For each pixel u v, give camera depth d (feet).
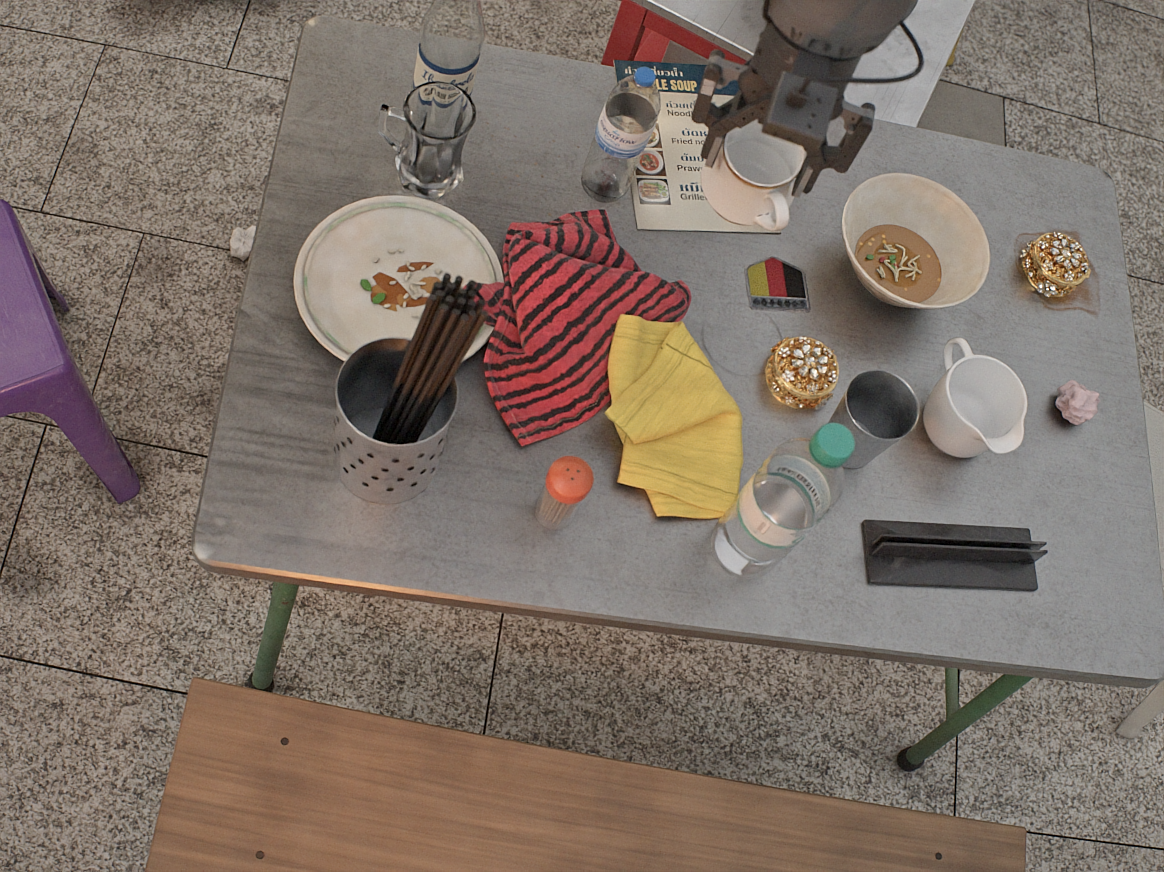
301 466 3.924
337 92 4.487
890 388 4.159
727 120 3.618
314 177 4.333
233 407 3.957
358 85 4.515
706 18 5.278
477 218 4.387
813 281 4.544
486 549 3.931
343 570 3.822
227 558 3.770
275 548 3.808
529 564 3.938
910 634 4.081
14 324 4.701
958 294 4.438
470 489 3.998
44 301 4.767
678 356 4.260
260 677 5.108
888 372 4.113
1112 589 4.285
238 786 4.210
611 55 5.602
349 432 3.612
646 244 4.473
